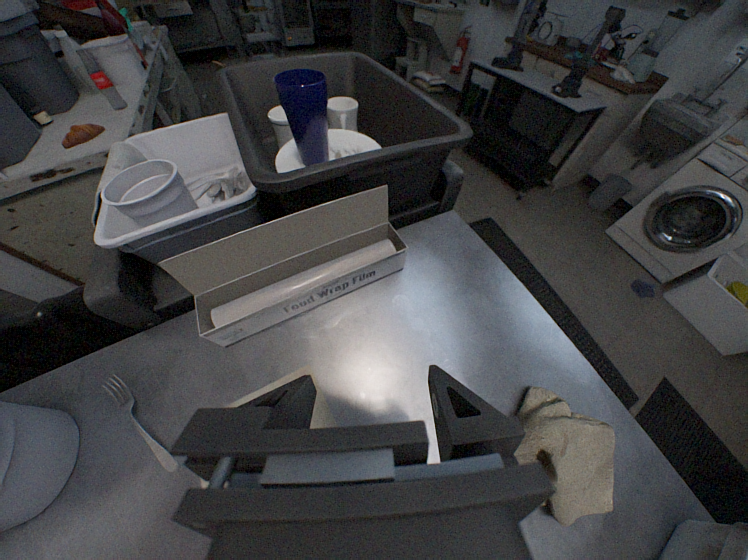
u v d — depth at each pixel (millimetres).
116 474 238
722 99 1112
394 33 2976
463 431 87
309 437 66
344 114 529
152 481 239
